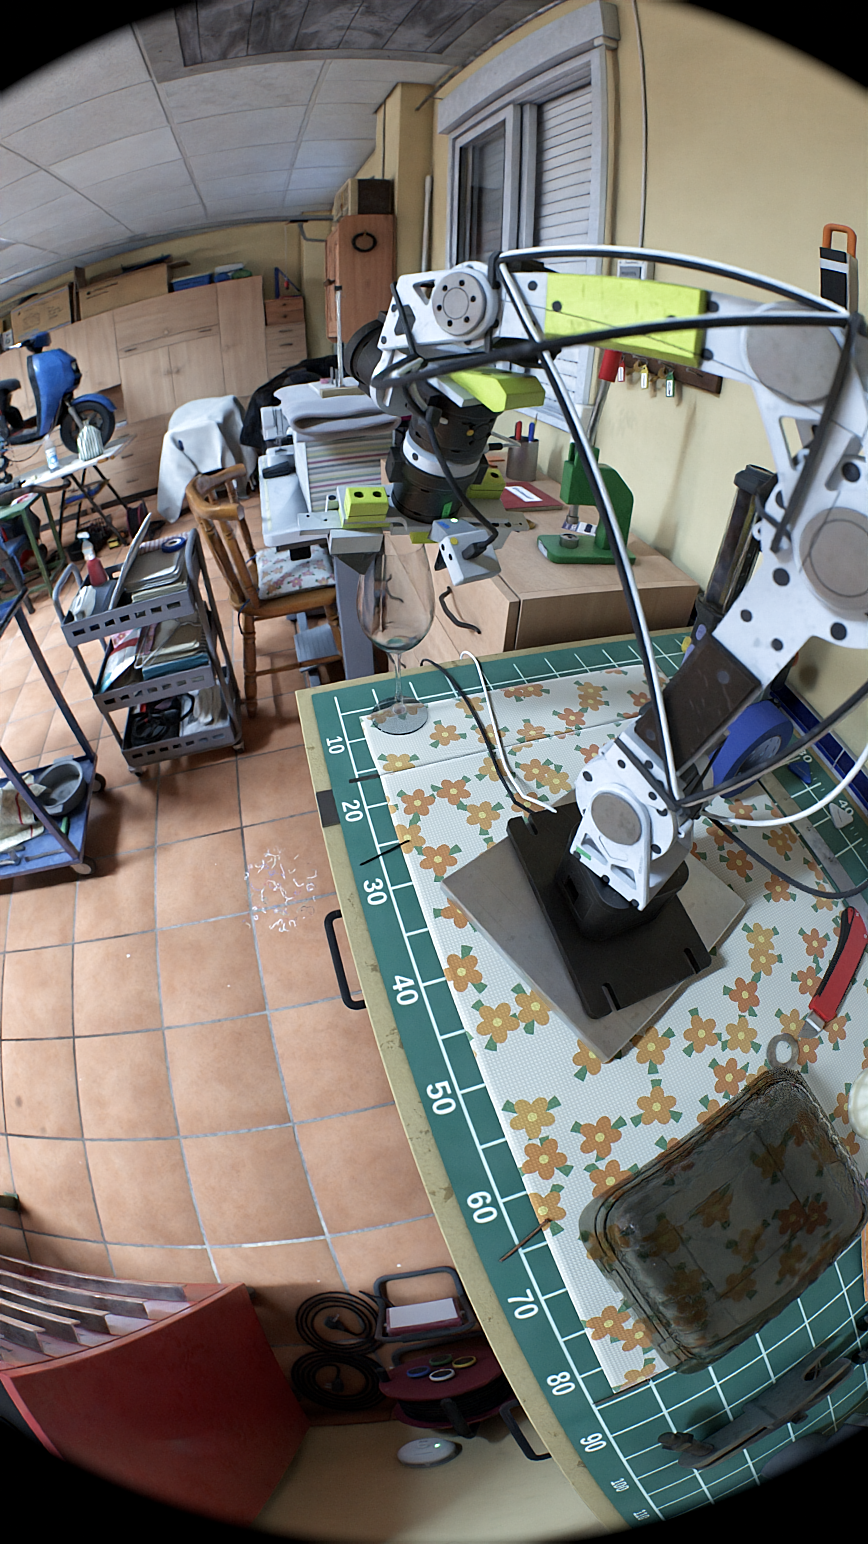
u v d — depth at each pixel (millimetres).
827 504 143
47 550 3234
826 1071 326
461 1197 290
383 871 491
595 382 887
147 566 1242
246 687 1820
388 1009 402
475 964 427
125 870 1431
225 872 1454
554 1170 302
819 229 252
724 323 97
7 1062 935
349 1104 1028
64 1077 956
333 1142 959
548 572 770
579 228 746
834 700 595
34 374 1995
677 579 789
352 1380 488
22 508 2175
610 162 462
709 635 225
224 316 3009
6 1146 755
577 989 393
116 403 3455
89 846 1479
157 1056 1055
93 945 1245
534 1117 334
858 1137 269
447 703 654
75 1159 801
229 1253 719
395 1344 582
